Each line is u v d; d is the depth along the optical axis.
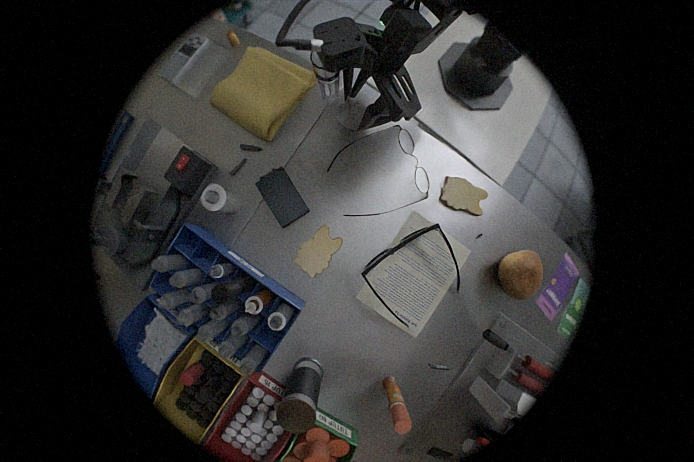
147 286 0.367
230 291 0.273
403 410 0.282
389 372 0.369
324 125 0.384
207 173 0.364
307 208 0.366
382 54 0.237
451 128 0.520
